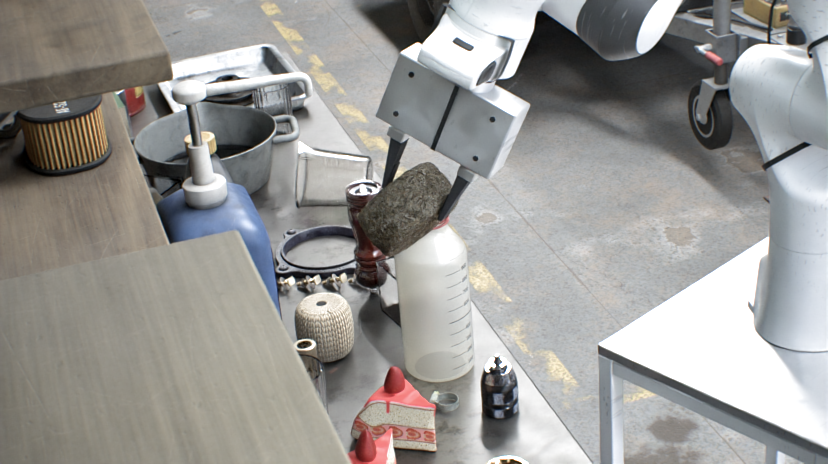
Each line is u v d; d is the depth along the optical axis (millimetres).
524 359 3438
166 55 962
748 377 1857
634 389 3287
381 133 4705
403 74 1460
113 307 739
